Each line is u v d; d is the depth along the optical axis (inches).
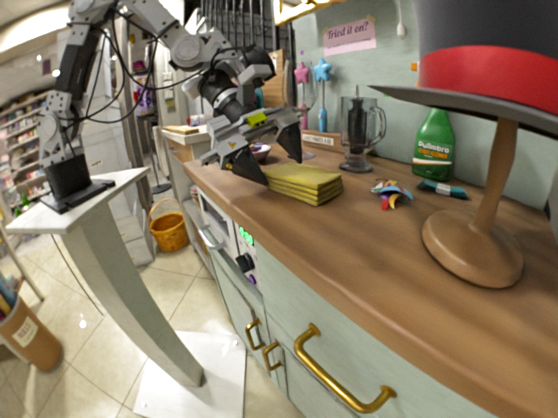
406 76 14.50
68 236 11.52
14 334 12.76
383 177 14.32
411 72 13.99
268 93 31.88
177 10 57.41
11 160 89.04
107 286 13.90
